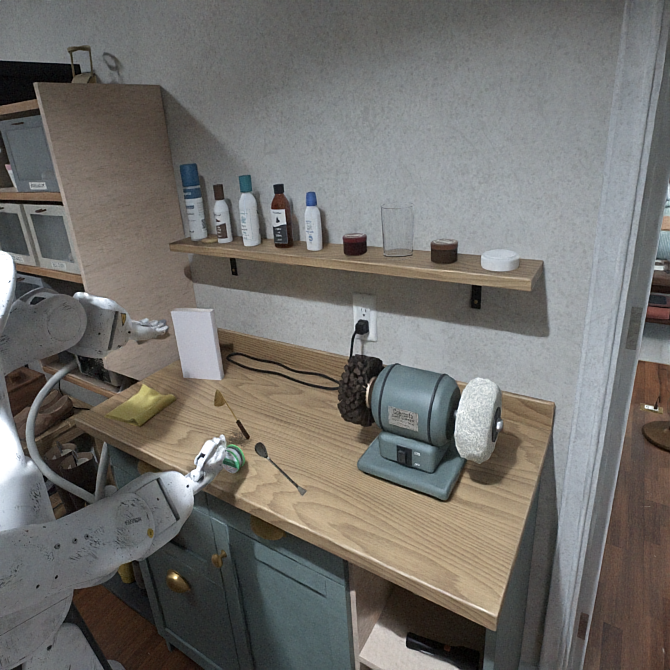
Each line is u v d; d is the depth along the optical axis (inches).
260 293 56.11
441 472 35.75
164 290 58.43
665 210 167.48
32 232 53.44
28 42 64.96
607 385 38.05
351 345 46.70
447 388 34.22
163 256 57.63
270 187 50.23
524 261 37.58
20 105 45.73
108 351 34.45
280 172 48.89
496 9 33.88
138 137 52.61
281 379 53.46
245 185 47.62
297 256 44.62
